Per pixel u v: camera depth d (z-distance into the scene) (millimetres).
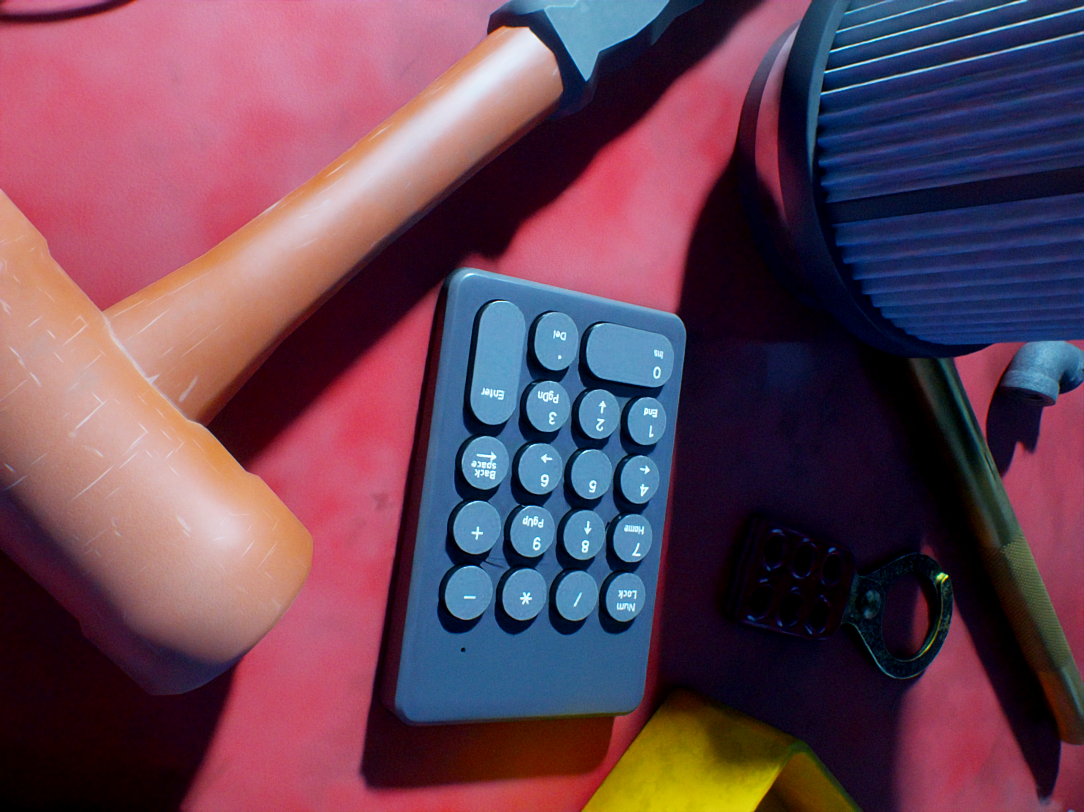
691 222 313
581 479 282
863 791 383
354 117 252
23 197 216
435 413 262
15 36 212
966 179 240
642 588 294
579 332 284
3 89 212
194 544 192
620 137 296
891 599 381
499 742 293
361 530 264
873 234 271
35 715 227
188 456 195
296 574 207
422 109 229
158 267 231
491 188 275
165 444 192
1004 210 238
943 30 243
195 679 196
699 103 310
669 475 304
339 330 256
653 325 298
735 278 324
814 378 348
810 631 347
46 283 183
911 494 381
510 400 268
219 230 238
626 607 291
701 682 333
